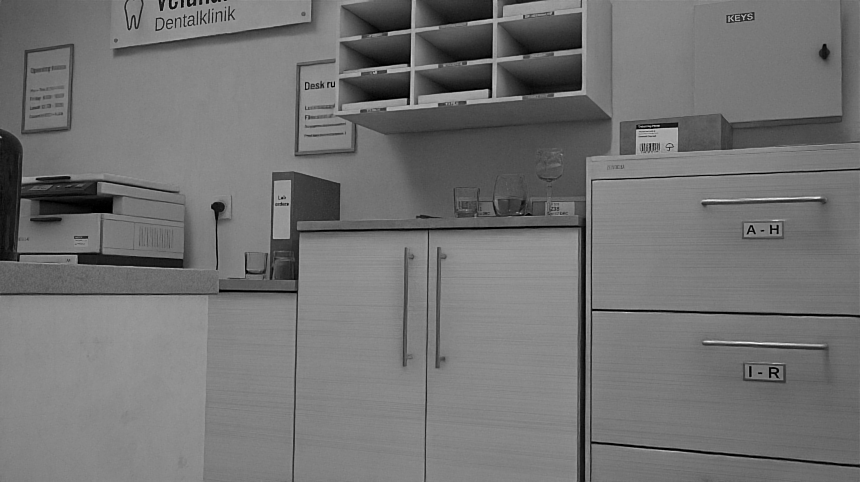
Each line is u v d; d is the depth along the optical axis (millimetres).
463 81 2440
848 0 2187
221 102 3001
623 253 1939
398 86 2512
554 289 1992
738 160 1848
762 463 1792
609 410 1931
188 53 3076
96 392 859
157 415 940
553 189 2481
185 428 982
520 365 2015
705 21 2247
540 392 1991
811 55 2135
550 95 2163
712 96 2228
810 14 2142
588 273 1970
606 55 2352
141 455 916
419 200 2658
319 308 2253
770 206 1816
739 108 2199
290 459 2262
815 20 2136
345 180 2773
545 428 1981
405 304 2106
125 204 2720
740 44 2207
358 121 2507
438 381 2099
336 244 2243
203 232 3000
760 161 1830
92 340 855
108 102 3222
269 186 2895
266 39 2937
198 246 3005
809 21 2142
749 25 2201
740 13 2212
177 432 969
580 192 2447
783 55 2162
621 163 1953
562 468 1959
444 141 2635
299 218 2477
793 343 1751
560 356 1976
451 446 2075
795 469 1766
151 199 2830
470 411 2060
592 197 1977
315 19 2858
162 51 3127
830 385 1748
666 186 1908
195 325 1000
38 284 791
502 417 2026
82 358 843
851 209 1752
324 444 2222
